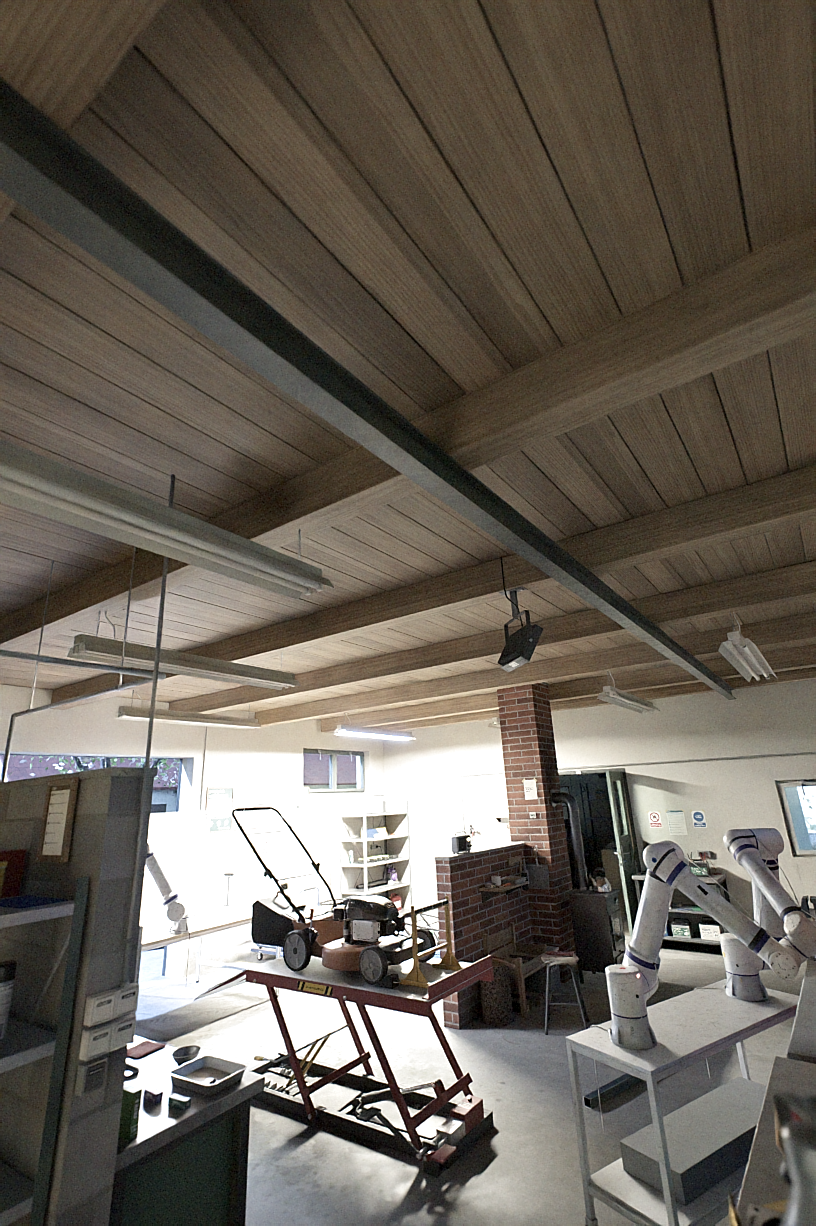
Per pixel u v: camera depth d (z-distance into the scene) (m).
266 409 2.004
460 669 6.206
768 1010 2.987
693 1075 3.929
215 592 3.666
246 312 1.327
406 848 9.813
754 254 1.502
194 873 6.763
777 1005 3.051
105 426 2.056
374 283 1.541
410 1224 2.685
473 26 1.051
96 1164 1.688
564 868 6.453
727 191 1.357
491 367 1.857
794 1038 2.229
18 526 2.732
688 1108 2.904
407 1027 4.919
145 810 2.001
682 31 1.076
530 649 3.044
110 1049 1.739
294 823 8.511
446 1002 4.935
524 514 2.835
